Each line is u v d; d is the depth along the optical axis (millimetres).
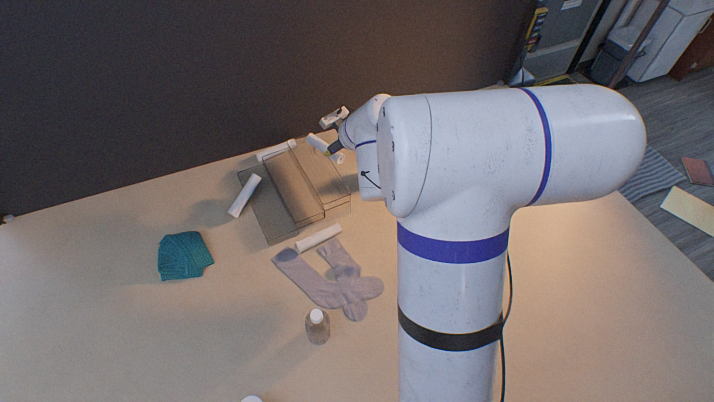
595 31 2910
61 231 1220
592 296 1130
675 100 2994
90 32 955
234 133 1352
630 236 1257
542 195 415
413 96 412
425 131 378
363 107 976
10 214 1233
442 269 429
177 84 1140
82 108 1082
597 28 2894
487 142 381
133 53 1029
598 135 392
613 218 1298
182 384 965
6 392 946
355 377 984
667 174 2526
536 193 410
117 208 1277
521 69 2071
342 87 1391
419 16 1300
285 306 1091
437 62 1485
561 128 389
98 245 1193
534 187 403
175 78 1124
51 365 985
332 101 1421
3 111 1008
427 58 1450
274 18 1110
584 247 1228
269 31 1133
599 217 1299
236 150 1411
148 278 1132
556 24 2707
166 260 1140
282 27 1139
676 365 1019
